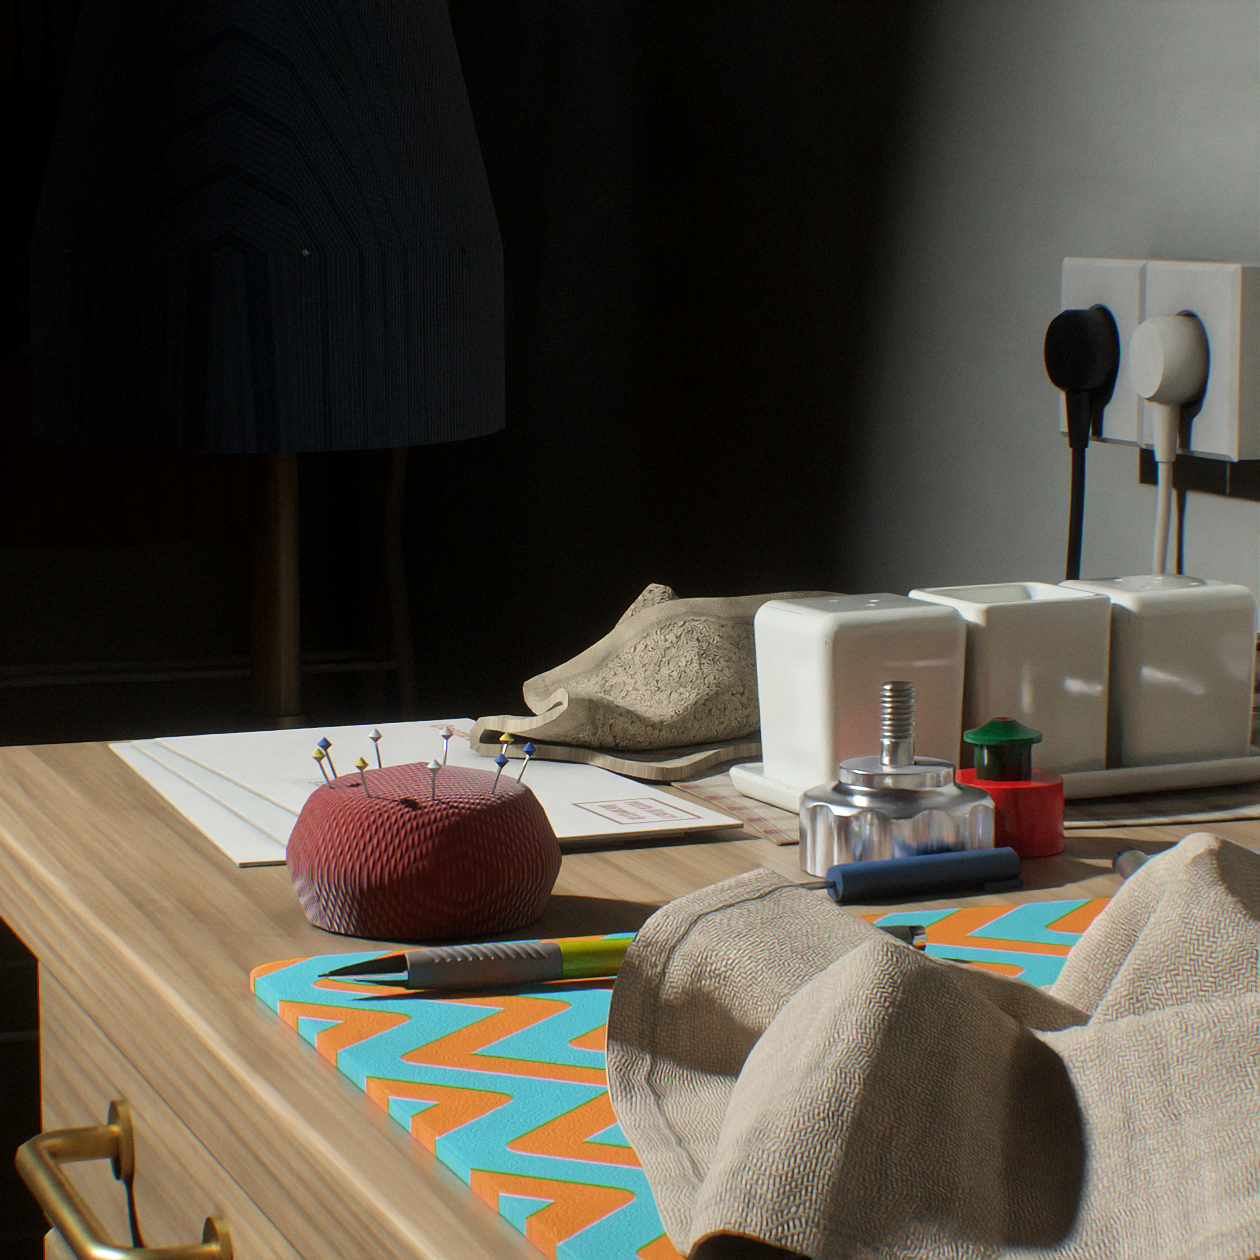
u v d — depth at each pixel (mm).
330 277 1821
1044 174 1756
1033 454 1781
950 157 1858
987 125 1815
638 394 2329
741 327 2150
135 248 1820
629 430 2349
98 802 1083
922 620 1051
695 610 1181
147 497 2513
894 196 1928
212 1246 939
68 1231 963
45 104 2380
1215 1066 618
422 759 1133
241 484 2546
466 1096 719
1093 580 1117
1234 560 1593
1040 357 1769
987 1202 611
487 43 2606
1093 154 1706
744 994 715
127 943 881
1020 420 1793
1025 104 1773
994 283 1815
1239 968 632
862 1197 600
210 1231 942
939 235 1876
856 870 929
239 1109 758
